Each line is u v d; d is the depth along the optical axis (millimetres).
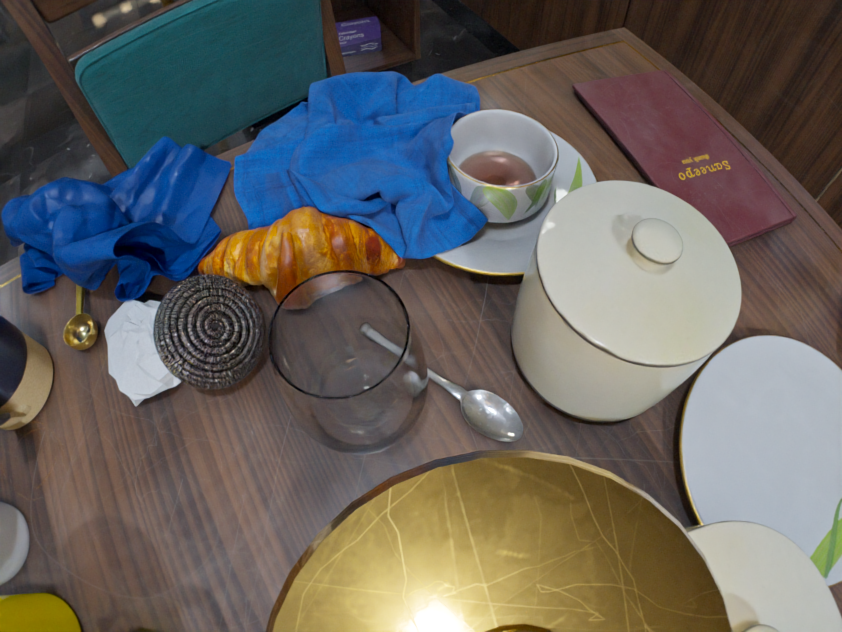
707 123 463
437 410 337
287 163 430
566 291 251
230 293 327
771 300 377
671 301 244
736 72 900
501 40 1643
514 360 354
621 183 287
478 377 348
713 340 238
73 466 312
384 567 77
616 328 240
